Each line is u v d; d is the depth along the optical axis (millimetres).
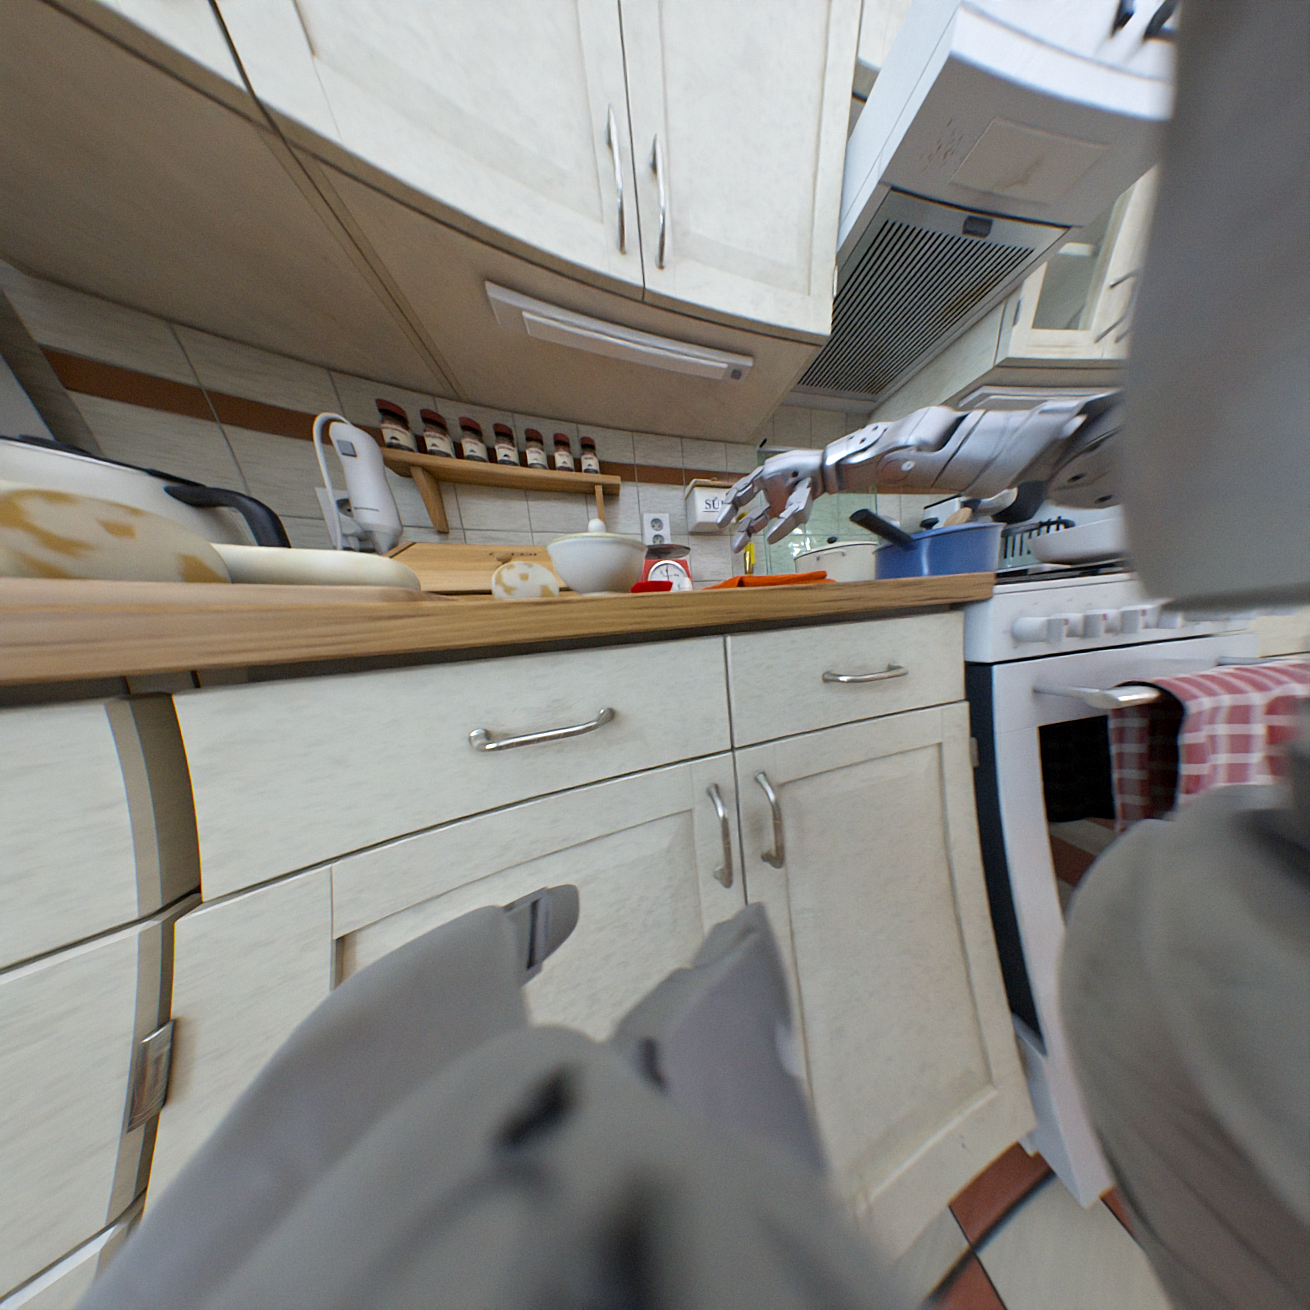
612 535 269
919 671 403
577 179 468
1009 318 753
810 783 363
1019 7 492
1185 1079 176
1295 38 68
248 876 217
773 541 376
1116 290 820
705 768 313
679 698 299
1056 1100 465
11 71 410
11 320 573
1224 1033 92
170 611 183
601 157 475
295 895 223
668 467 845
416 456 614
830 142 580
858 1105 394
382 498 555
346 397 643
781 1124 64
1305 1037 82
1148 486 80
